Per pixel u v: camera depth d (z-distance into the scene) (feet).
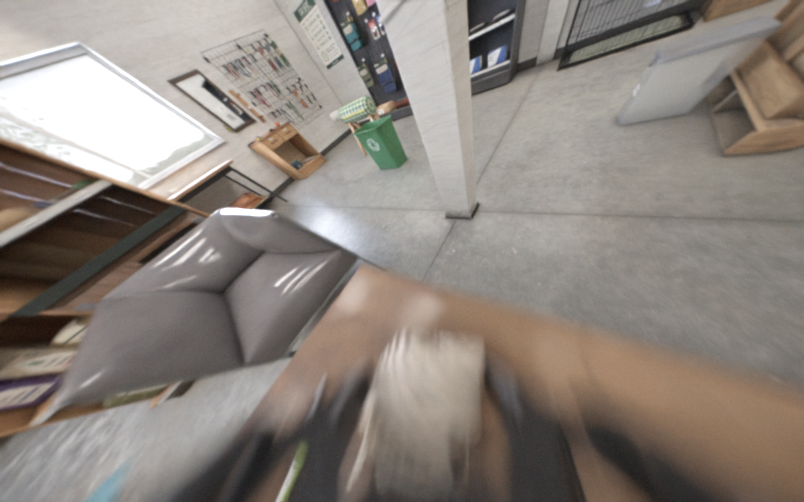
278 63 8.372
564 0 5.510
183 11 6.214
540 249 2.643
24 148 2.183
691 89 3.384
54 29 4.792
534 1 5.764
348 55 8.922
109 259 2.419
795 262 1.667
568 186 3.120
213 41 6.905
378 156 6.021
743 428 0.261
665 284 1.910
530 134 4.473
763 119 2.157
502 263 2.734
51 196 2.757
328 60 9.432
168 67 6.305
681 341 1.642
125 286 2.146
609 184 2.850
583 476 0.286
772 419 0.257
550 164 3.598
